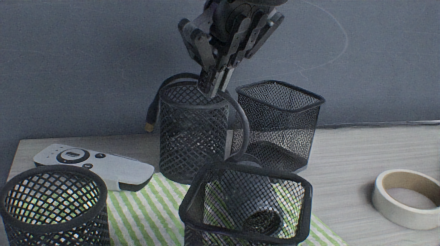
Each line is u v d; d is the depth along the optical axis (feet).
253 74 2.014
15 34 1.647
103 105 1.898
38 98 1.802
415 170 1.820
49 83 1.785
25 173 0.990
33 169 1.007
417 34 2.138
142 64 1.857
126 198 1.481
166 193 1.530
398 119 2.374
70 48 1.741
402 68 2.215
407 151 1.986
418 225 1.415
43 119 1.853
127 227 1.339
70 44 1.733
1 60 1.679
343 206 1.542
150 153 1.798
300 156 1.686
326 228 1.406
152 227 1.351
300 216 1.036
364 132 2.147
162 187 1.562
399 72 2.222
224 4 1.140
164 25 1.800
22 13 1.616
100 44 1.767
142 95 1.924
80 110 1.881
